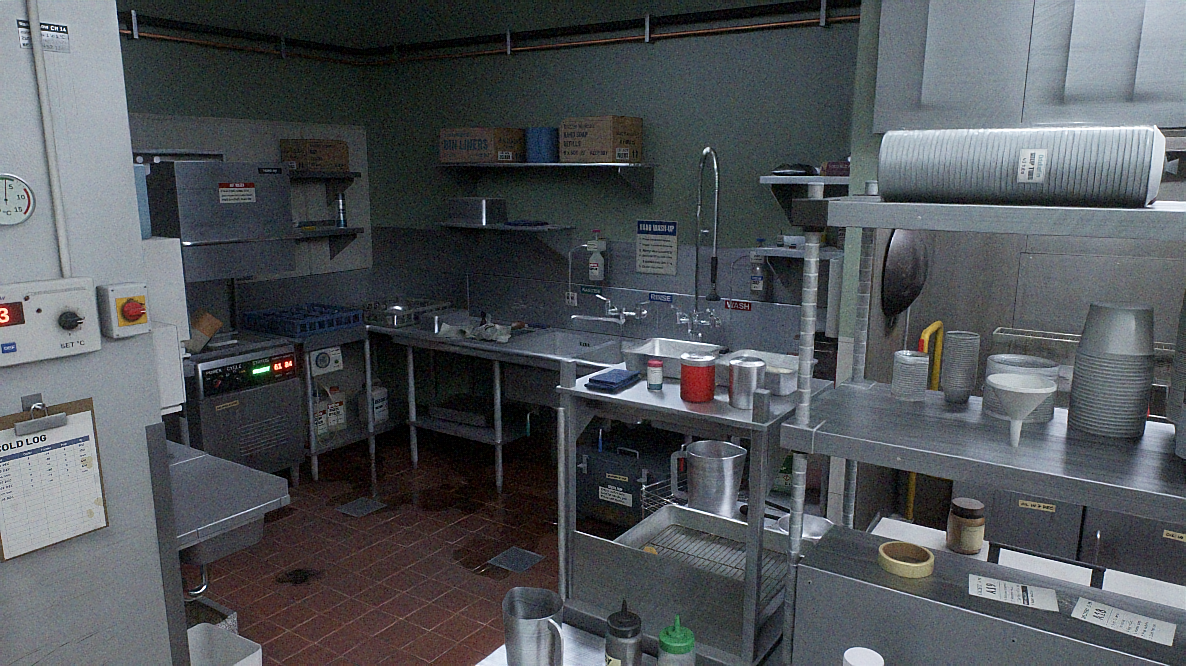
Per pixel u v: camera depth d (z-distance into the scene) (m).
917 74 2.617
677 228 4.484
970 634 1.292
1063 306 3.524
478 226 4.819
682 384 1.612
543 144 4.575
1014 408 1.297
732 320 4.365
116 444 1.971
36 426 1.788
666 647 1.445
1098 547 2.676
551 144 4.595
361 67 5.610
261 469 4.513
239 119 4.903
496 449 4.635
